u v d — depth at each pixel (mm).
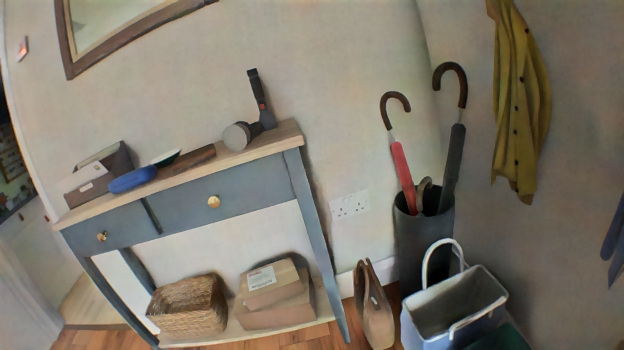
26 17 424
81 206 591
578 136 277
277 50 679
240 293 848
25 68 517
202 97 706
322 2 632
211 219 580
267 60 688
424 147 850
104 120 679
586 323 251
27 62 510
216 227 880
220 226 880
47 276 1315
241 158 520
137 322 727
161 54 634
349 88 746
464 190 772
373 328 729
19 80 526
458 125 618
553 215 386
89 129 679
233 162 521
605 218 230
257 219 885
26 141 631
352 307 1012
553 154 359
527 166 378
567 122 298
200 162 555
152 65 642
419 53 717
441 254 724
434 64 713
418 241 718
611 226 186
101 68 610
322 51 694
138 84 657
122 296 977
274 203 602
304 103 751
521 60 305
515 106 345
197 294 919
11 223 1063
